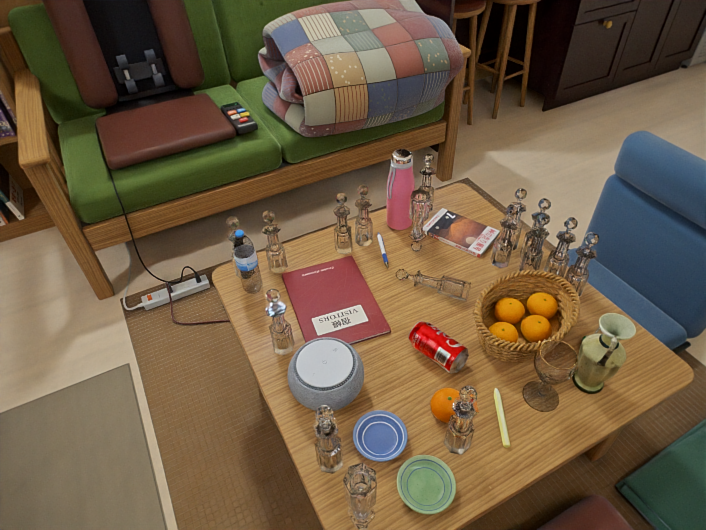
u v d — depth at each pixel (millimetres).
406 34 1647
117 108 1795
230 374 1488
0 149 1976
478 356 1046
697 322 1443
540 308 1078
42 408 1420
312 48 1584
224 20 1919
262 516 1193
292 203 2106
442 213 1379
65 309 1703
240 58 1995
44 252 1922
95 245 1598
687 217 1338
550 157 2308
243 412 1395
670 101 2675
